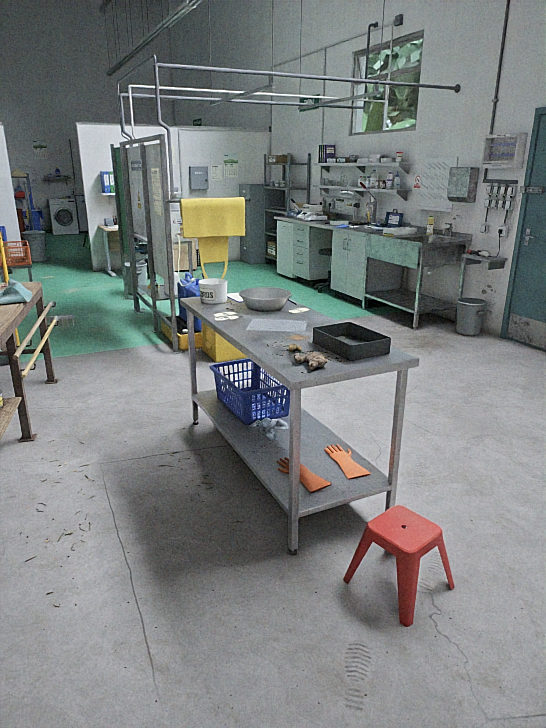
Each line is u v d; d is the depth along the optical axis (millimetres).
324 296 7067
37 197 13314
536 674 1814
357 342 2469
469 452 3221
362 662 1857
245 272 8651
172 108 14005
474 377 4364
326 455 2752
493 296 5407
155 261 5239
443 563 2118
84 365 4614
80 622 2018
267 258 9452
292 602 2112
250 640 1943
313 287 7590
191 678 1798
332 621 2024
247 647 1915
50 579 2228
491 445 3302
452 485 2888
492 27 4958
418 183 6141
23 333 5492
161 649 1906
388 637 1956
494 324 5448
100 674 1812
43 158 13101
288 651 1899
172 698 1731
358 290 6469
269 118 9244
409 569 1988
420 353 4922
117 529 2535
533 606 2095
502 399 3953
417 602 2113
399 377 2322
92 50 12837
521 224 4967
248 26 9454
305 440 2902
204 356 4836
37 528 2541
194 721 1659
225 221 4648
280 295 3173
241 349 2457
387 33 6250
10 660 1863
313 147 8088
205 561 2330
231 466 3067
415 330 5610
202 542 2448
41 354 4882
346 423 3581
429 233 5962
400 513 2196
